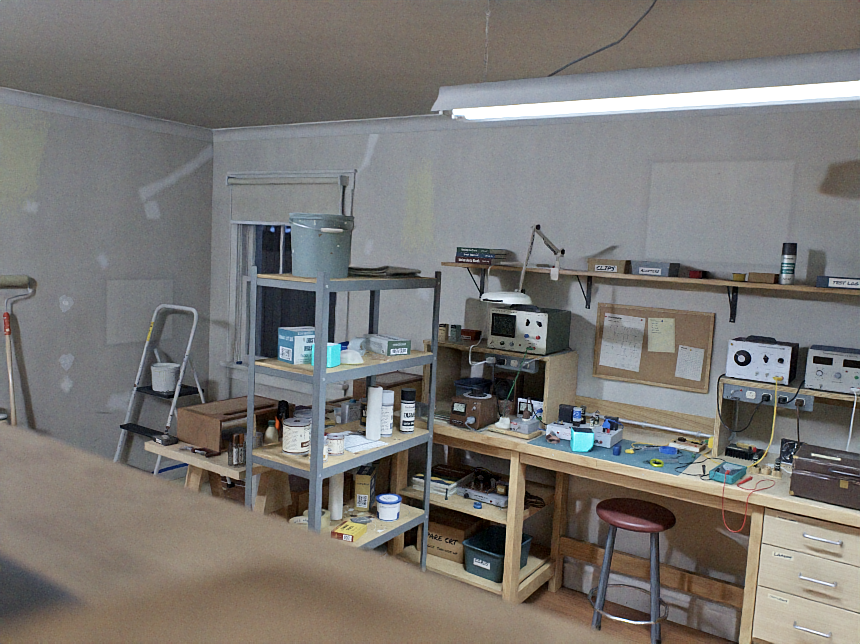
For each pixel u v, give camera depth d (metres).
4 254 3.953
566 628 0.341
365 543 2.941
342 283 2.660
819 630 2.517
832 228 2.983
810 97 1.670
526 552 3.493
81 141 4.252
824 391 2.784
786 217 3.075
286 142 4.660
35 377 4.162
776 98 1.705
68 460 0.548
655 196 3.376
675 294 3.350
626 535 3.545
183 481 4.995
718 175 3.217
